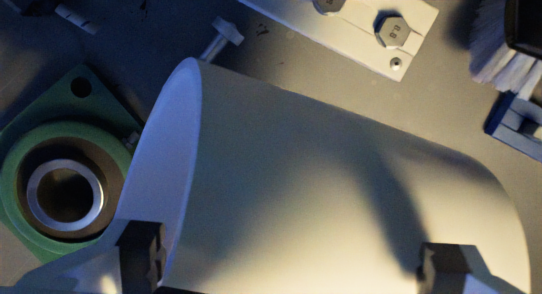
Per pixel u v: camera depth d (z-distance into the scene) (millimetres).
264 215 152
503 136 384
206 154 151
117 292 153
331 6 324
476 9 377
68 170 395
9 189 363
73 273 137
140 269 151
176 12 373
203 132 154
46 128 355
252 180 154
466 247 155
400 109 391
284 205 155
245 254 148
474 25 379
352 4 333
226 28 355
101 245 149
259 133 163
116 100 370
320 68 383
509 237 189
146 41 377
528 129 374
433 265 146
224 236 146
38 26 373
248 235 149
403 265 166
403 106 391
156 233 158
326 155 170
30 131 357
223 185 150
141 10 372
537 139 385
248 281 148
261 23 376
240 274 147
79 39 375
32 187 353
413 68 385
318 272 155
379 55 340
